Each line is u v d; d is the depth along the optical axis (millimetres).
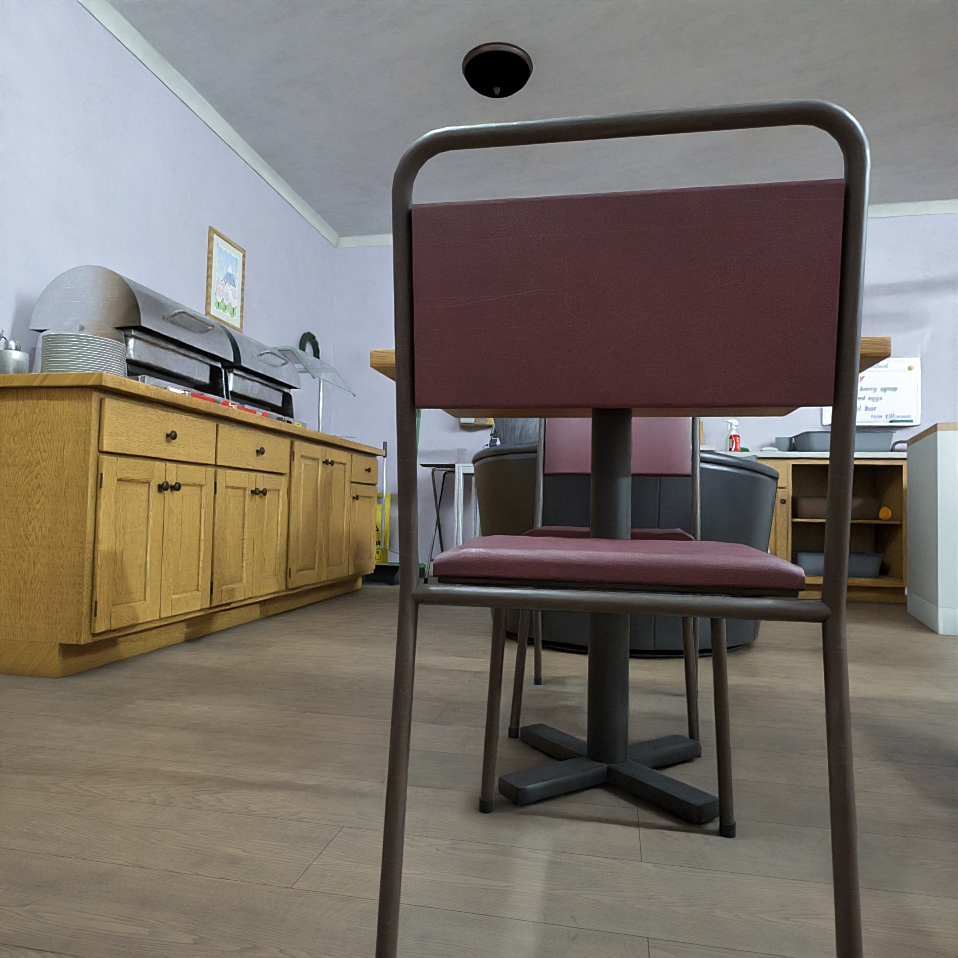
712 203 642
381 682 1981
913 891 927
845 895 622
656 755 1330
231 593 2648
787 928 838
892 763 1412
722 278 648
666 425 1917
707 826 1108
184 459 2348
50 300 2478
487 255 685
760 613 680
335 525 3637
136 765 1314
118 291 2424
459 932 816
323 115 3732
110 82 3014
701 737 1552
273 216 4459
